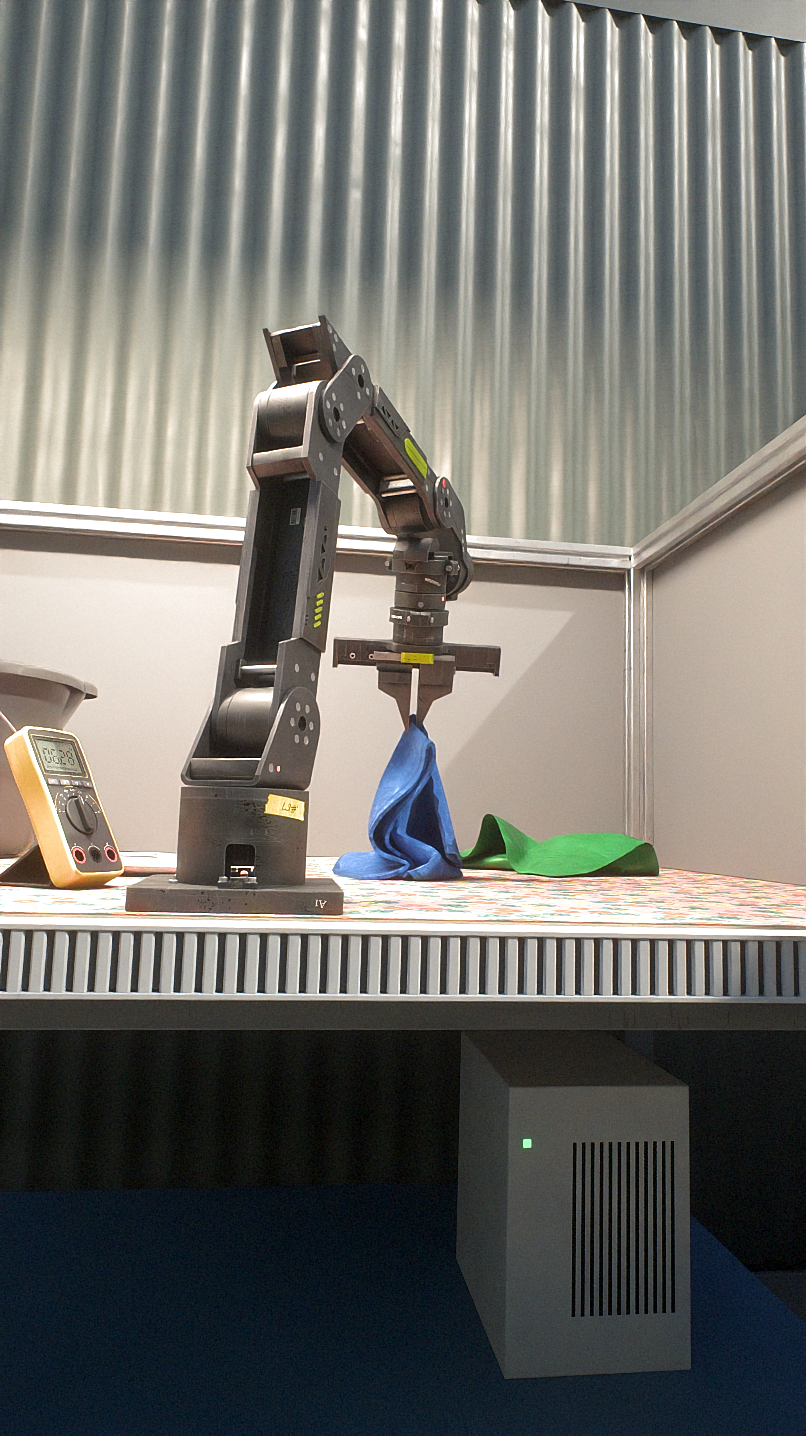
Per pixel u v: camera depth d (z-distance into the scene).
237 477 1.675
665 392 1.827
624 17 1.922
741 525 1.308
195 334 1.697
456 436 1.739
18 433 1.625
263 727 0.659
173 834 1.490
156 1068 1.536
